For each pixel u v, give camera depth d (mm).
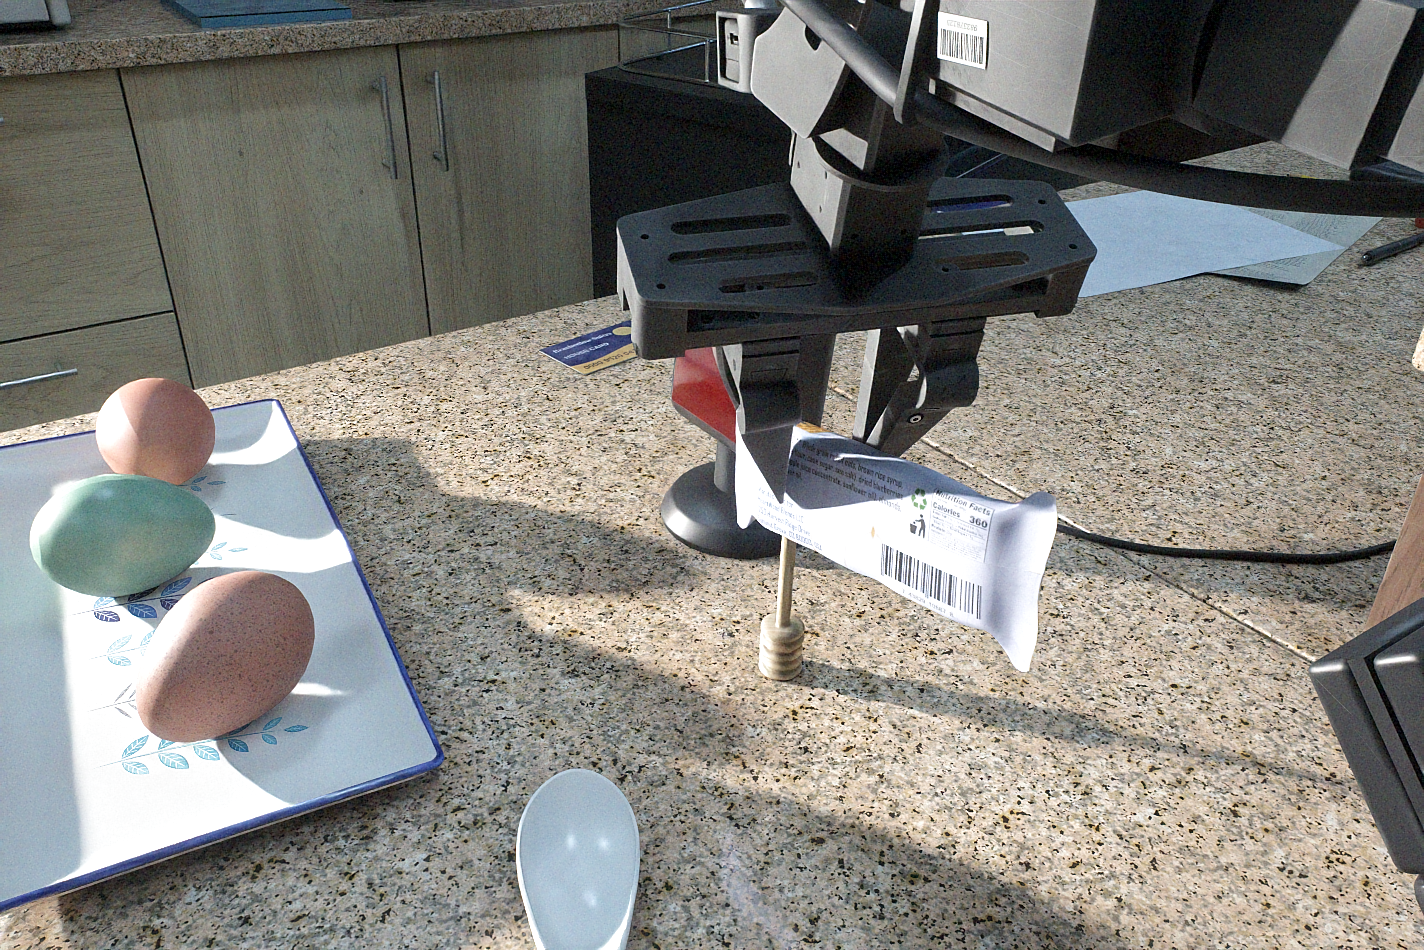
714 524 637
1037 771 502
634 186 1784
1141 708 538
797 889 446
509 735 515
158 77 1818
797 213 384
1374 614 539
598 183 1822
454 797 483
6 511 646
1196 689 550
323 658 547
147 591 589
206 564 610
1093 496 698
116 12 1917
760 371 382
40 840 453
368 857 456
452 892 443
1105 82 225
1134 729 526
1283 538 663
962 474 718
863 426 447
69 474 685
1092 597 611
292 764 489
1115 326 920
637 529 658
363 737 503
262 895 441
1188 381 837
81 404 1956
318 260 2078
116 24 1832
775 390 386
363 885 445
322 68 1947
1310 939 433
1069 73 223
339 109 1990
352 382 811
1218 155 1351
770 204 387
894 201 353
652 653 565
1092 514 681
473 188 2187
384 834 466
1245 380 839
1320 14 203
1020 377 838
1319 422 785
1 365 1864
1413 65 195
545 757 504
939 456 737
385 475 704
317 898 440
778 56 332
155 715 473
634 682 546
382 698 518
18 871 438
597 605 597
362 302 2157
